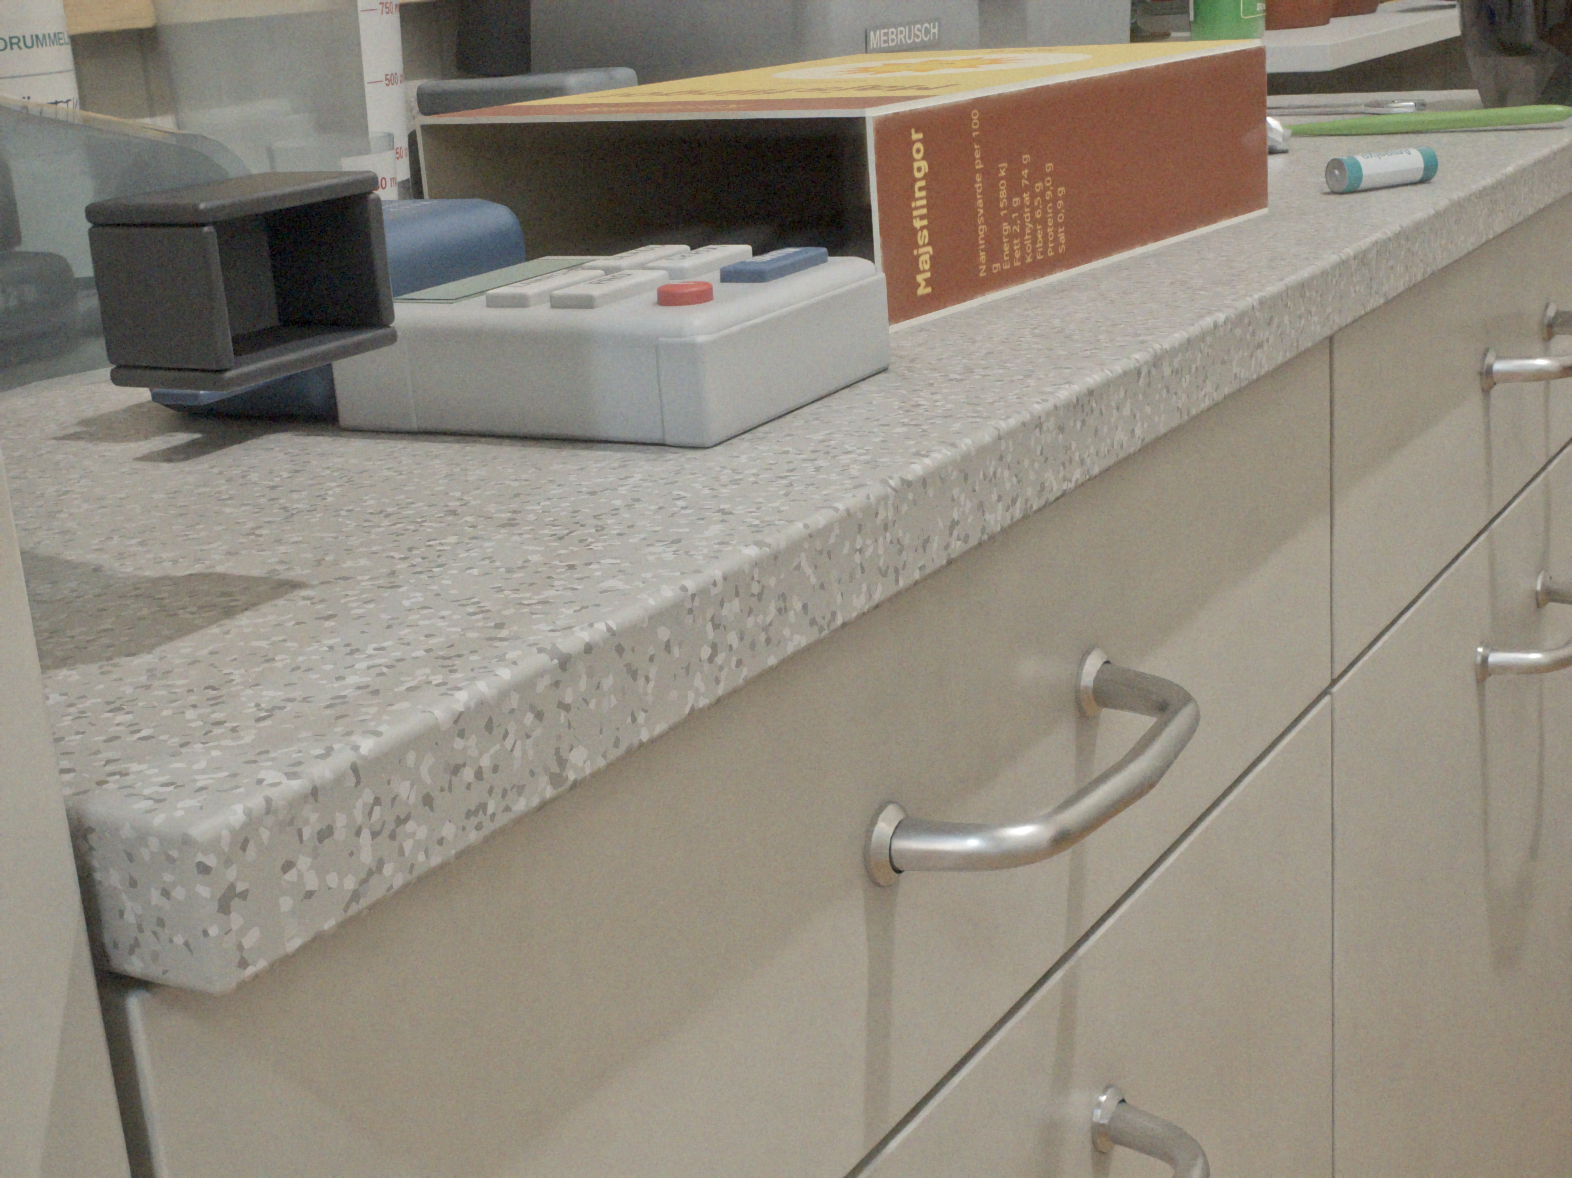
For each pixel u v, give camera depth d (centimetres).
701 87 80.8
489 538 46.1
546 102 78.9
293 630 40.6
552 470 51.9
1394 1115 100.3
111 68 104.5
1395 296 81.6
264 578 44.3
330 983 37.3
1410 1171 103.8
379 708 35.9
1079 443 57.3
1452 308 97.2
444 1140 40.3
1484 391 103.2
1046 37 130.7
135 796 32.8
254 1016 35.7
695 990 47.4
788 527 45.3
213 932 31.8
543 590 42.0
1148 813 70.0
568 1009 43.4
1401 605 94.0
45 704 31.6
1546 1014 129.3
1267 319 69.2
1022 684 60.8
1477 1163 116.4
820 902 51.8
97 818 32.4
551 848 42.4
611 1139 45.0
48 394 67.0
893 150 65.6
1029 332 65.0
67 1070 32.4
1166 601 69.8
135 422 61.5
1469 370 100.7
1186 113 80.4
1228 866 77.2
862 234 87.7
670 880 46.2
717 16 112.3
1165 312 66.6
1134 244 78.3
